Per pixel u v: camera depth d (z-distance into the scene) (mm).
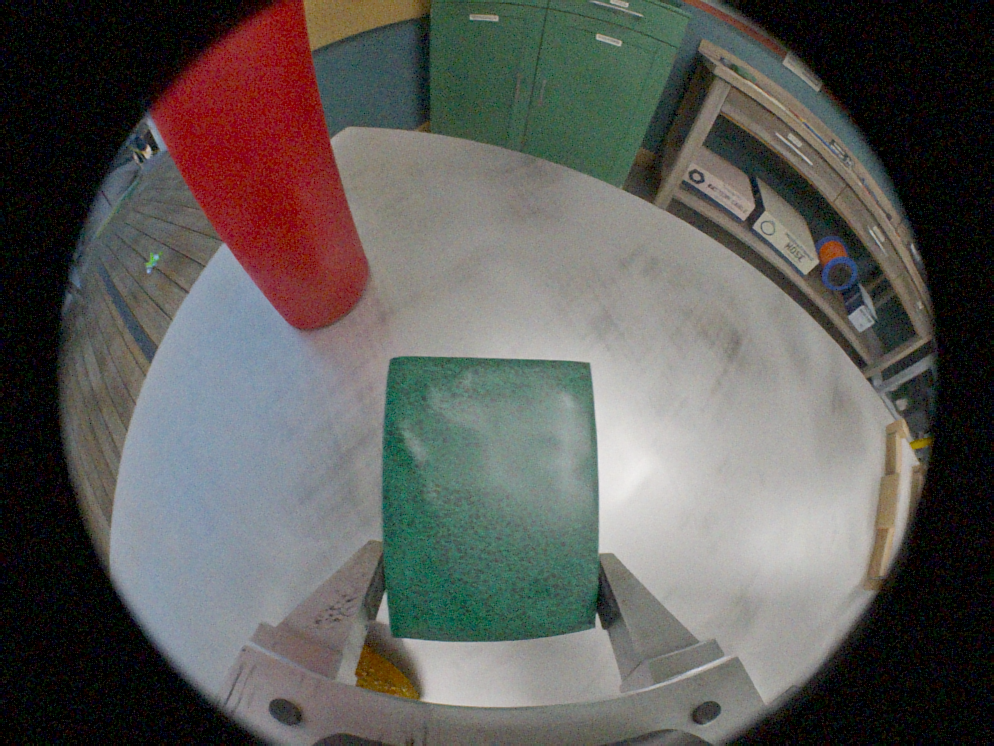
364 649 93
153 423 122
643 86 649
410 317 158
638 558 127
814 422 158
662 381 157
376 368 148
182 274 993
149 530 96
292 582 109
